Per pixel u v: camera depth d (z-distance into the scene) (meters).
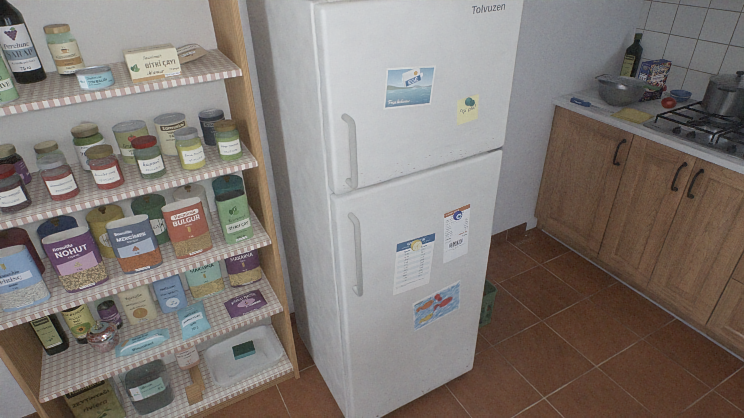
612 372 2.082
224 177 1.727
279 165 1.679
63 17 1.340
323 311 1.703
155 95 1.556
